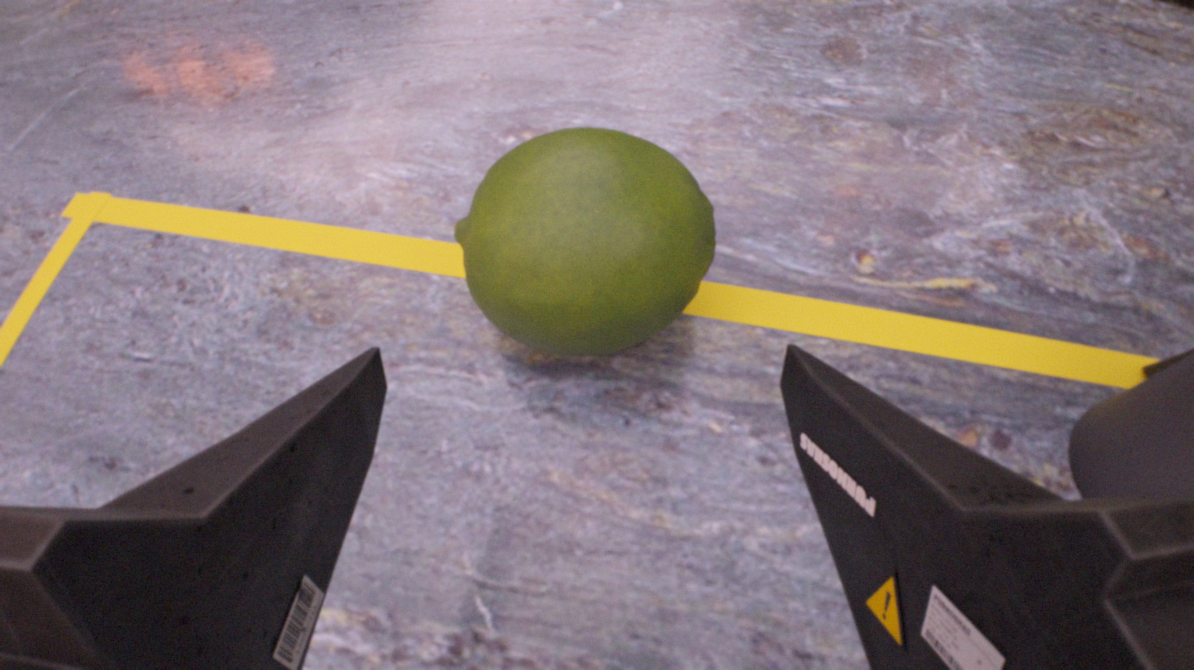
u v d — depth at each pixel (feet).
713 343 0.639
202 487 0.253
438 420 0.614
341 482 0.350
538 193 0.498
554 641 0.507
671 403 0.609
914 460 0.274
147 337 0.685
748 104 0.814
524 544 0.550
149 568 0.203
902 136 0.773
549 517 0.561
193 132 0.866
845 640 0.490
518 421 0.609
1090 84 0.819
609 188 0.492
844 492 0.333
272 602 0.282
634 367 0.631
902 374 0.608
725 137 0.785
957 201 0.715
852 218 0.710
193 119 0.882
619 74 0.858
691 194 0.530
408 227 0.740
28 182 0.852
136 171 0.835
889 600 0.290
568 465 0.584
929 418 0.583
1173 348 0.597
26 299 0.729
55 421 0.635
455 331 0.664
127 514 0.215
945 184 0.729
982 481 0.256
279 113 0.868
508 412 0.615
